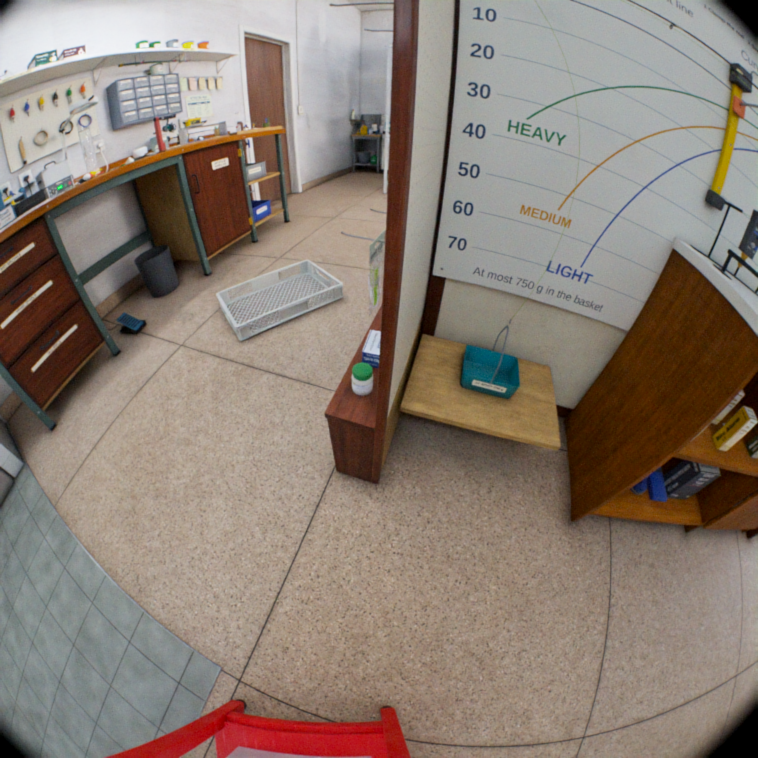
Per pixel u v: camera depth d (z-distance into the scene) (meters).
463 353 0.916
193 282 1.756
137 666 0.382
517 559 0.675
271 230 2.392
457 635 0.544
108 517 0.690
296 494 0.829
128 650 0.408
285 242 2.162
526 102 0.406
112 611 0.477
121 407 1.018
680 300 0.433
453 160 0.566
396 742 0.241
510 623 0.548
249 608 0.584
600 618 0.494
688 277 0.399
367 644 0.538
